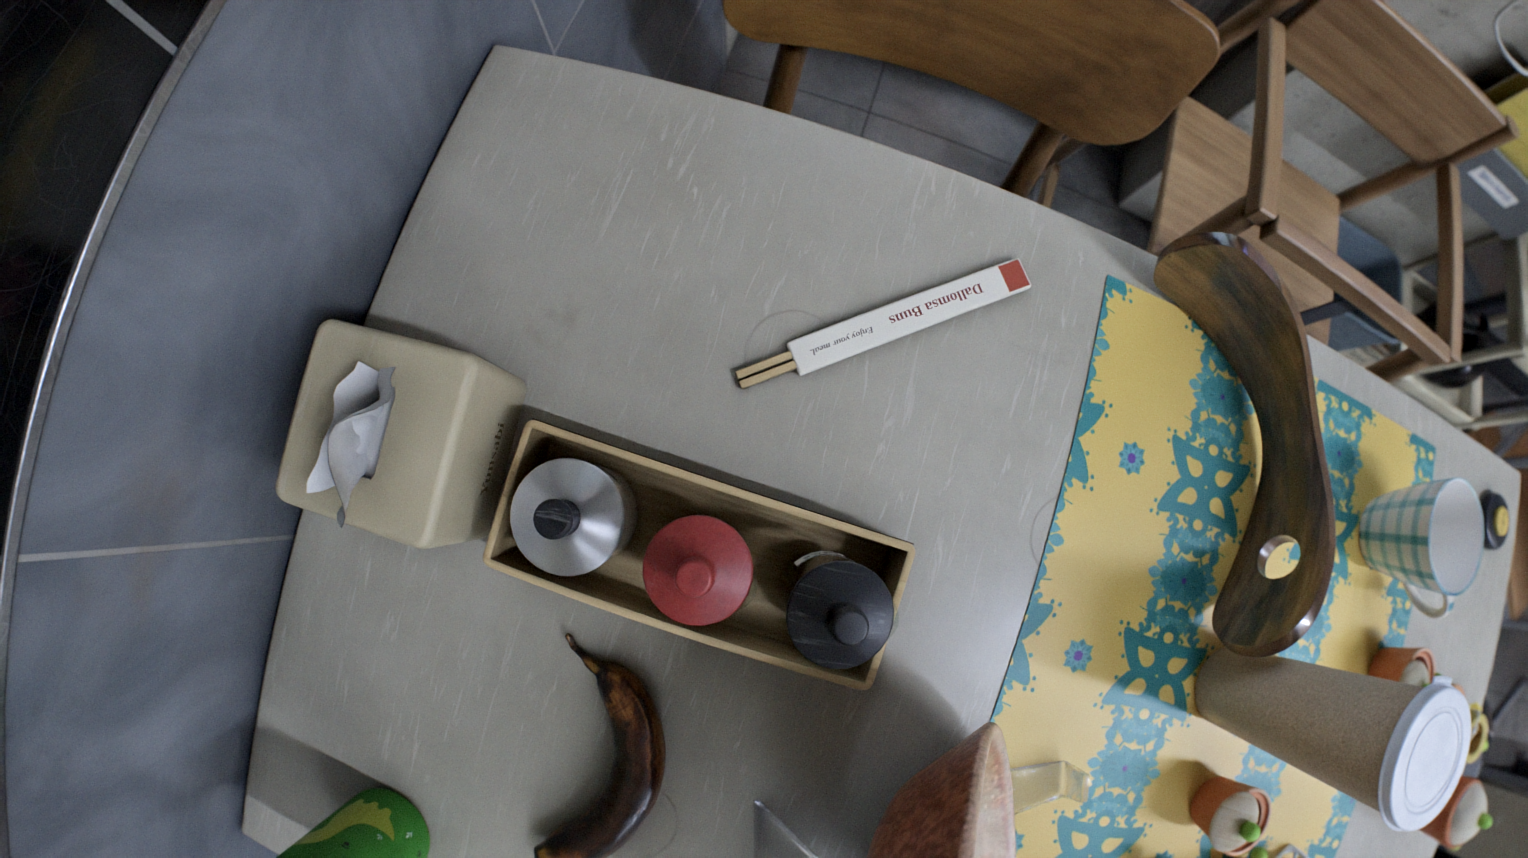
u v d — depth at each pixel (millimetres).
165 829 285
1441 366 814
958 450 414
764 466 408
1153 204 1167
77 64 147
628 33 683
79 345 194
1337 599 415
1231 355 418
